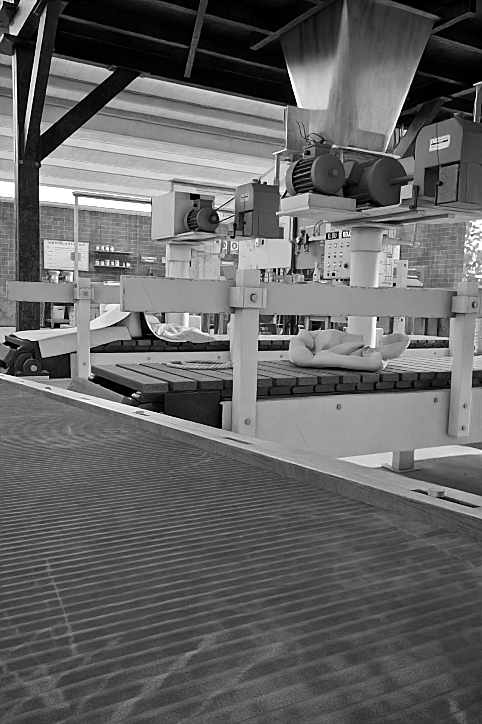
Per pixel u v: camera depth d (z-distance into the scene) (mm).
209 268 9575
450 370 2124
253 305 1614
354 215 2680
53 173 17993
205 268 9543
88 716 256
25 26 3760
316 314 1777
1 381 2323
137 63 4484
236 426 1650
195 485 653
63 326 11210
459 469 2685
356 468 677
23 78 4015
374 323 2885
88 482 670
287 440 1768
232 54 4216
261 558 436
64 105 13438
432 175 2350
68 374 2955
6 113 13005
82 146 16141
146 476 699
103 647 316
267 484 660
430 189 2353
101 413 1310
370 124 3683
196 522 527
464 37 3922
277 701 267
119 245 13732
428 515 538
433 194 2362
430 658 301
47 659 304
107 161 17506
